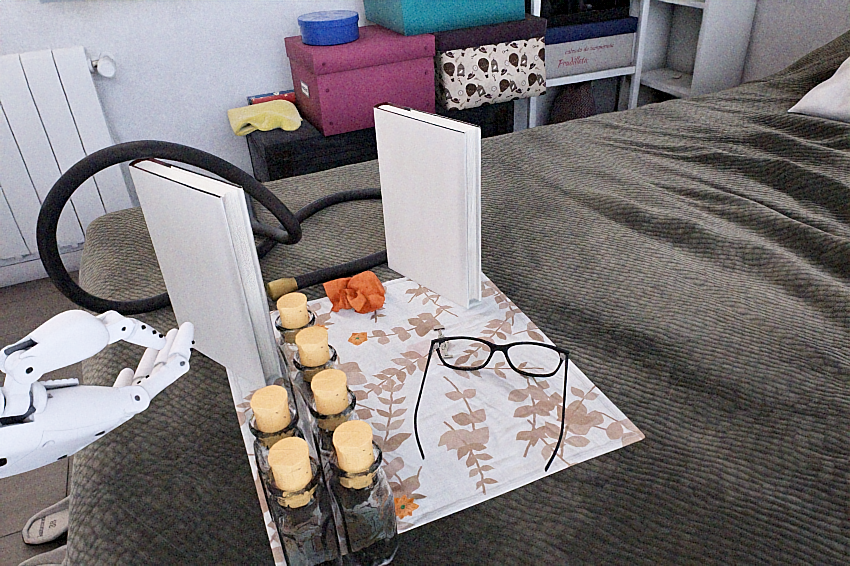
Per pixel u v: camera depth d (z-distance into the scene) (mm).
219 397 657
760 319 720
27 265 2066
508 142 1238
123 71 1916
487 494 535
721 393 620
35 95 1755
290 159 1747
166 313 790
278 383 669
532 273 828
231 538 513
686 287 781
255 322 632
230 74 2036
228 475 568
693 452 562
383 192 795
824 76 1382
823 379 632
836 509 505
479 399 633
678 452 563
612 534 497
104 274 885
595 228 922
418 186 738
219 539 512
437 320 749
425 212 748
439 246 753
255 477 564
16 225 1893
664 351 679
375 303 779
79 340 334
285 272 863
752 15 1983
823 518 499
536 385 644
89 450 611
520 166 1131
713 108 1343
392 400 638
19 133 1783
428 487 544
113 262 910
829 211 928
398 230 803
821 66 1408
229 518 529
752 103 1359
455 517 518
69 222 1946
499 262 856
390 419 616
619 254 856
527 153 1185
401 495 538
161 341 384
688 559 476
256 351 634
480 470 557
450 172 687
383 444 588
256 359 641
